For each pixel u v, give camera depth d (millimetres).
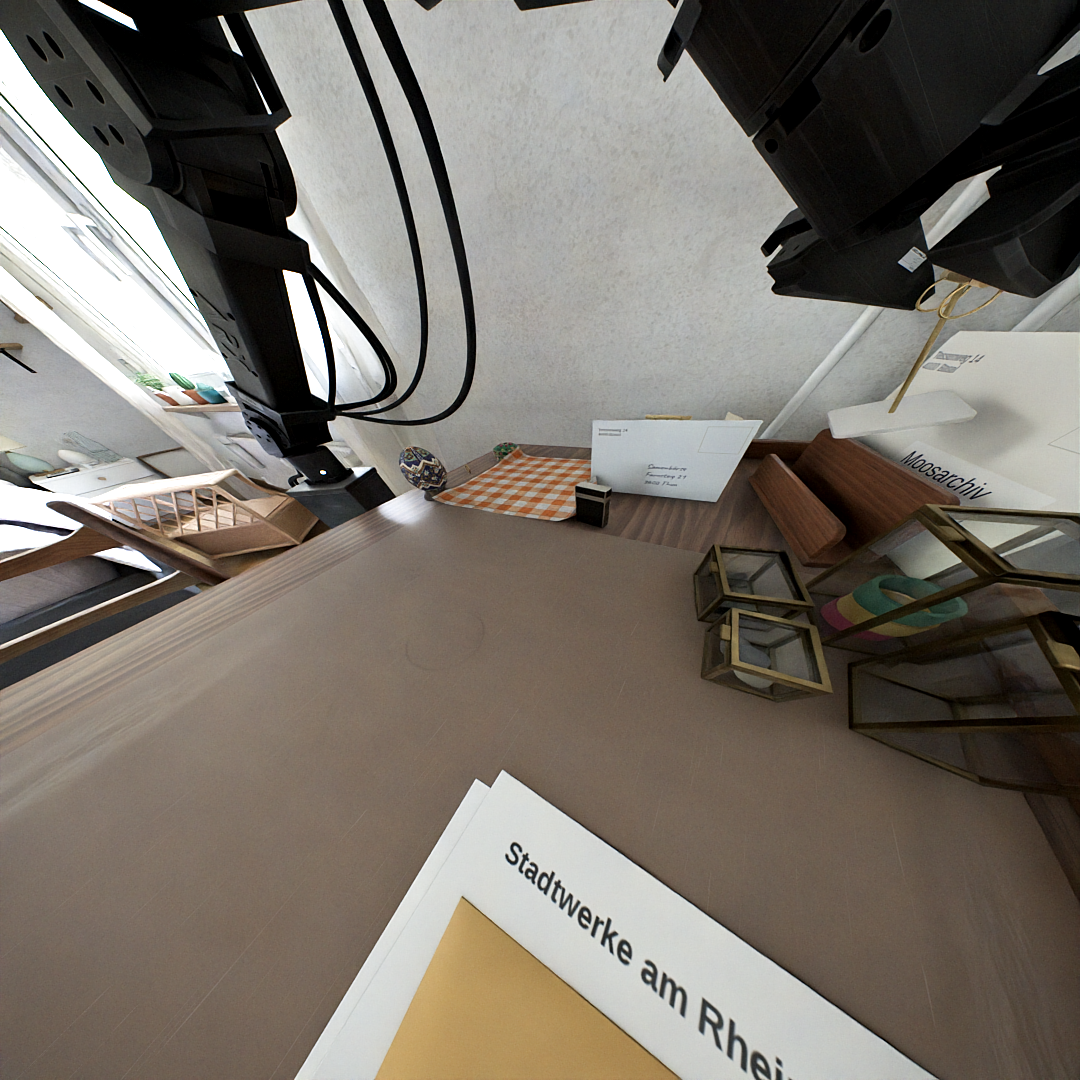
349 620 229
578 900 102
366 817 128
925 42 77
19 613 870
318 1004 92
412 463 345
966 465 180
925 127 89
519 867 110
